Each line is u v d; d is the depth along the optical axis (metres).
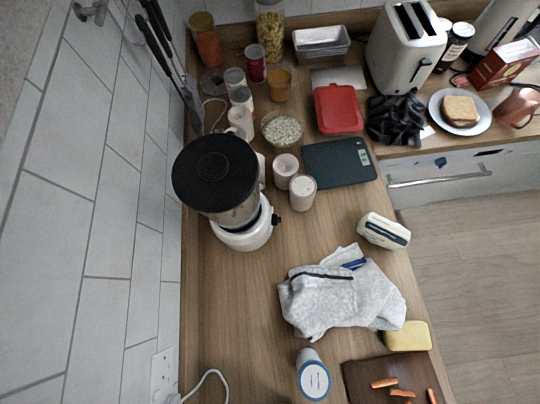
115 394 0.321
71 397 0.258
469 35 0.767
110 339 0.324
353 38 0.987
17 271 0.221
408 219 1.628
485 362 1.315
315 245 0.683
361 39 0.992
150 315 0.428
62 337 0.256
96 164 0.341
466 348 1.342
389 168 0.909
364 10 0.923
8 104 0.234
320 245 0.682
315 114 0.856
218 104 0.887
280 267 0.663
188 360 0.527
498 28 0.813
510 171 1.154
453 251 1.540
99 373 0.299
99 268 0.321
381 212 0.713
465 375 1.297
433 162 0.909
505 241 1.553
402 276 0.644
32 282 0.233
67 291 0.269
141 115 0.488
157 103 0.573
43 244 0.248
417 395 0.535
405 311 0.586
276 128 0.797
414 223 1.616
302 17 0.919
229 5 0.861
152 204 0.486
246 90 0.765
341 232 0.694
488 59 0.805
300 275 0.622
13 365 0.208
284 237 0.694
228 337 0.604
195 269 0.643
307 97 0.886
